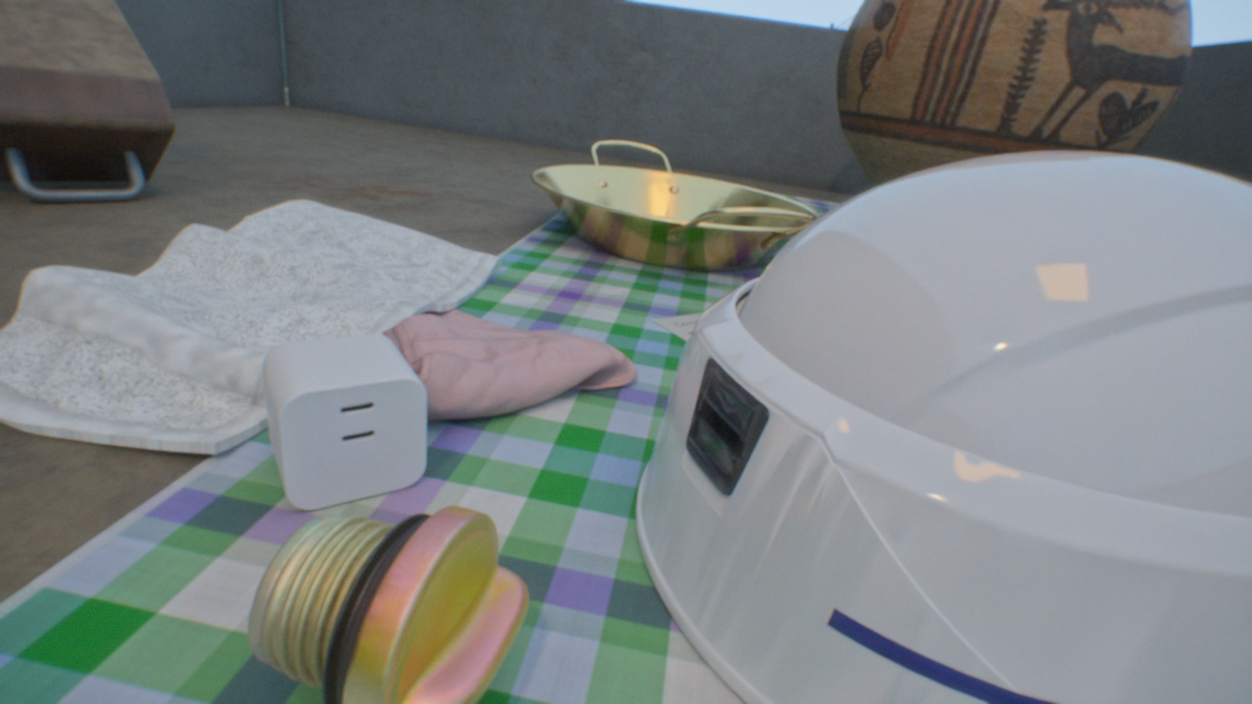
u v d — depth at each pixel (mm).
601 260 537
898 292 153
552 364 289
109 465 215
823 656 147
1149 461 128
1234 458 127
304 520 203
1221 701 127
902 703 139
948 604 131
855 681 143
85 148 488
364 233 437
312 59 1270
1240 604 121
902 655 136
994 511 127
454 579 132
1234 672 125
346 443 203
